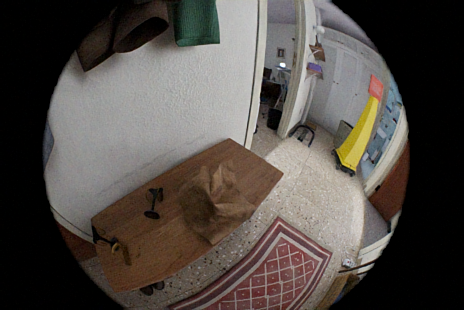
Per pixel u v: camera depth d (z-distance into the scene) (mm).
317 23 477
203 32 128
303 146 1284
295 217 642
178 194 280
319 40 712
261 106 2296
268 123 1526
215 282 340
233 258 467
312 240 477
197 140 421
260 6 170
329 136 1621
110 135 183
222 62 302
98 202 191
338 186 798
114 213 206
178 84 258
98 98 117
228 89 389
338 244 379
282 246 496
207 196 211
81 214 119
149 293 169
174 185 320
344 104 1239
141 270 115
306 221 604
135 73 159
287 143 1304
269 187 330
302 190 810
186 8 76
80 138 108
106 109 147
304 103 1508
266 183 341
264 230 596
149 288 202
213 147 461
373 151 1117
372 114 422
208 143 471
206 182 246
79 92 62
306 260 381
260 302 216
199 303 212
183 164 386
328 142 1443
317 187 820
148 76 188
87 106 99
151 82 203
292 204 723
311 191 794
